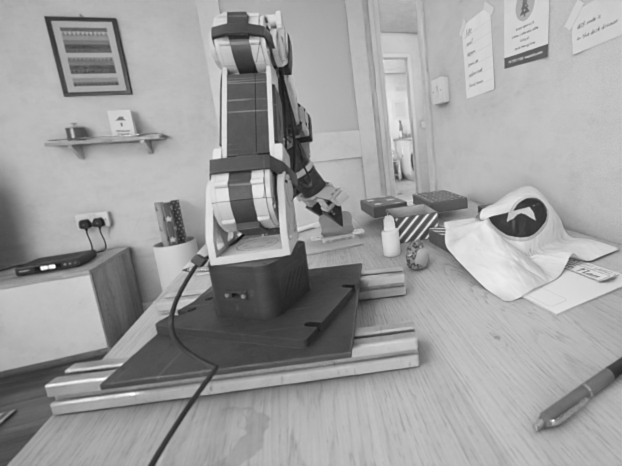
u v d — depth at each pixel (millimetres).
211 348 303
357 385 291
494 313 384
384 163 2198
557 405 239
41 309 1494
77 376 289
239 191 325
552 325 351
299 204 2019
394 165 7442
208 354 294
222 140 369
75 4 1726
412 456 221
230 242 369
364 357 304
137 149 1883
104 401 286
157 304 421
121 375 276
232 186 325
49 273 1544
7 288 1450
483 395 267
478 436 231
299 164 632
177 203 1844
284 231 336
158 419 273
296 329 305
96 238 1871
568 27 616
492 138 899
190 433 256
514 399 260
